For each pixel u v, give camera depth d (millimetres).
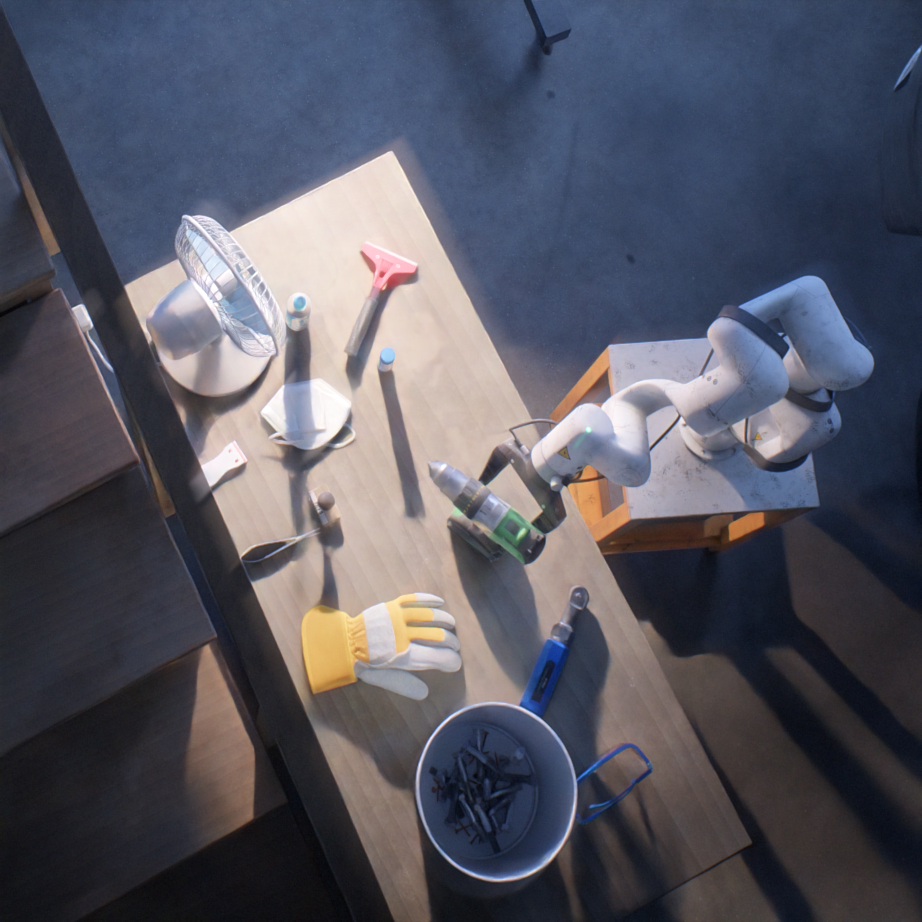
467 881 3158
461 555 3301
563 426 3062
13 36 1980
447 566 3296
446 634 3235
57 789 3235
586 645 3263
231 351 3362
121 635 3106
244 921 3373
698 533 4023
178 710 3272
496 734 3215
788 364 3067
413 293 3427
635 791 3200
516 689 3242
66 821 3221
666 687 3246
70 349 3028
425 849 3171
